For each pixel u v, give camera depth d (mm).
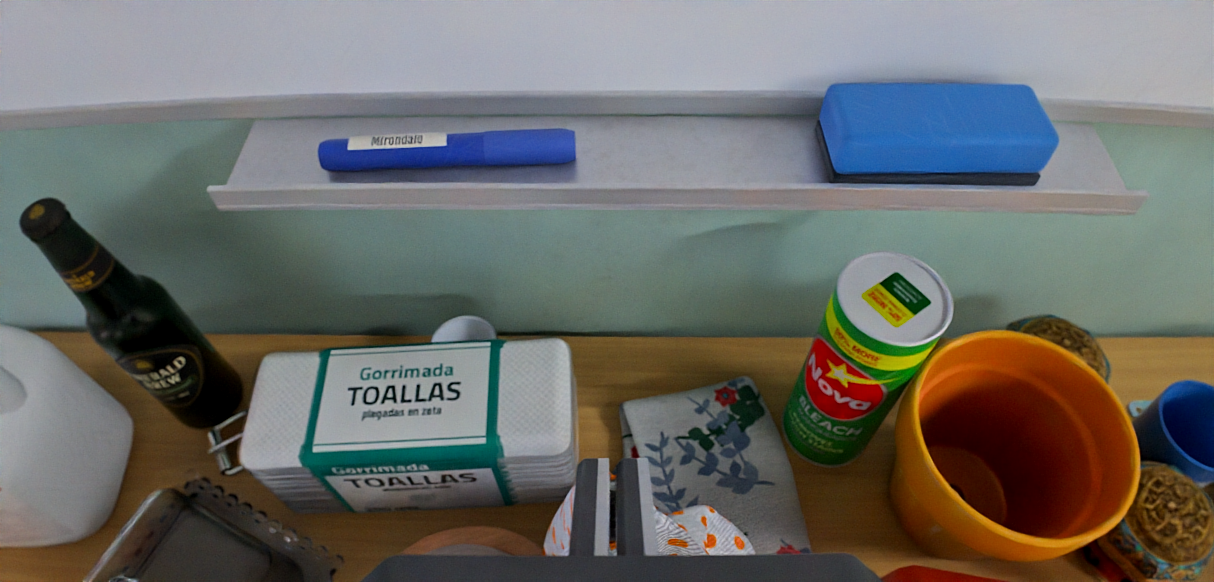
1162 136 422
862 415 464
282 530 514
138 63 371
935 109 345
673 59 370
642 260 535
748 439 533
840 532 509
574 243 520
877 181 357
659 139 384
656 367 589
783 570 133
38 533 472
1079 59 360
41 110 392
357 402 456
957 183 359
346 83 384
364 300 584
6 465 417
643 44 363
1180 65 358
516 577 132
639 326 610
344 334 628
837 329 420
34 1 335
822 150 372
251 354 602
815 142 381
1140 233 498
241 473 540
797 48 363
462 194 352
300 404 456
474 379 464
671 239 515
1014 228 498
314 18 351
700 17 349
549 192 350
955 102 348
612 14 349
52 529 473
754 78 379
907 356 403
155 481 535
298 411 453
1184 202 469
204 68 375
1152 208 476
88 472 486
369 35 359
